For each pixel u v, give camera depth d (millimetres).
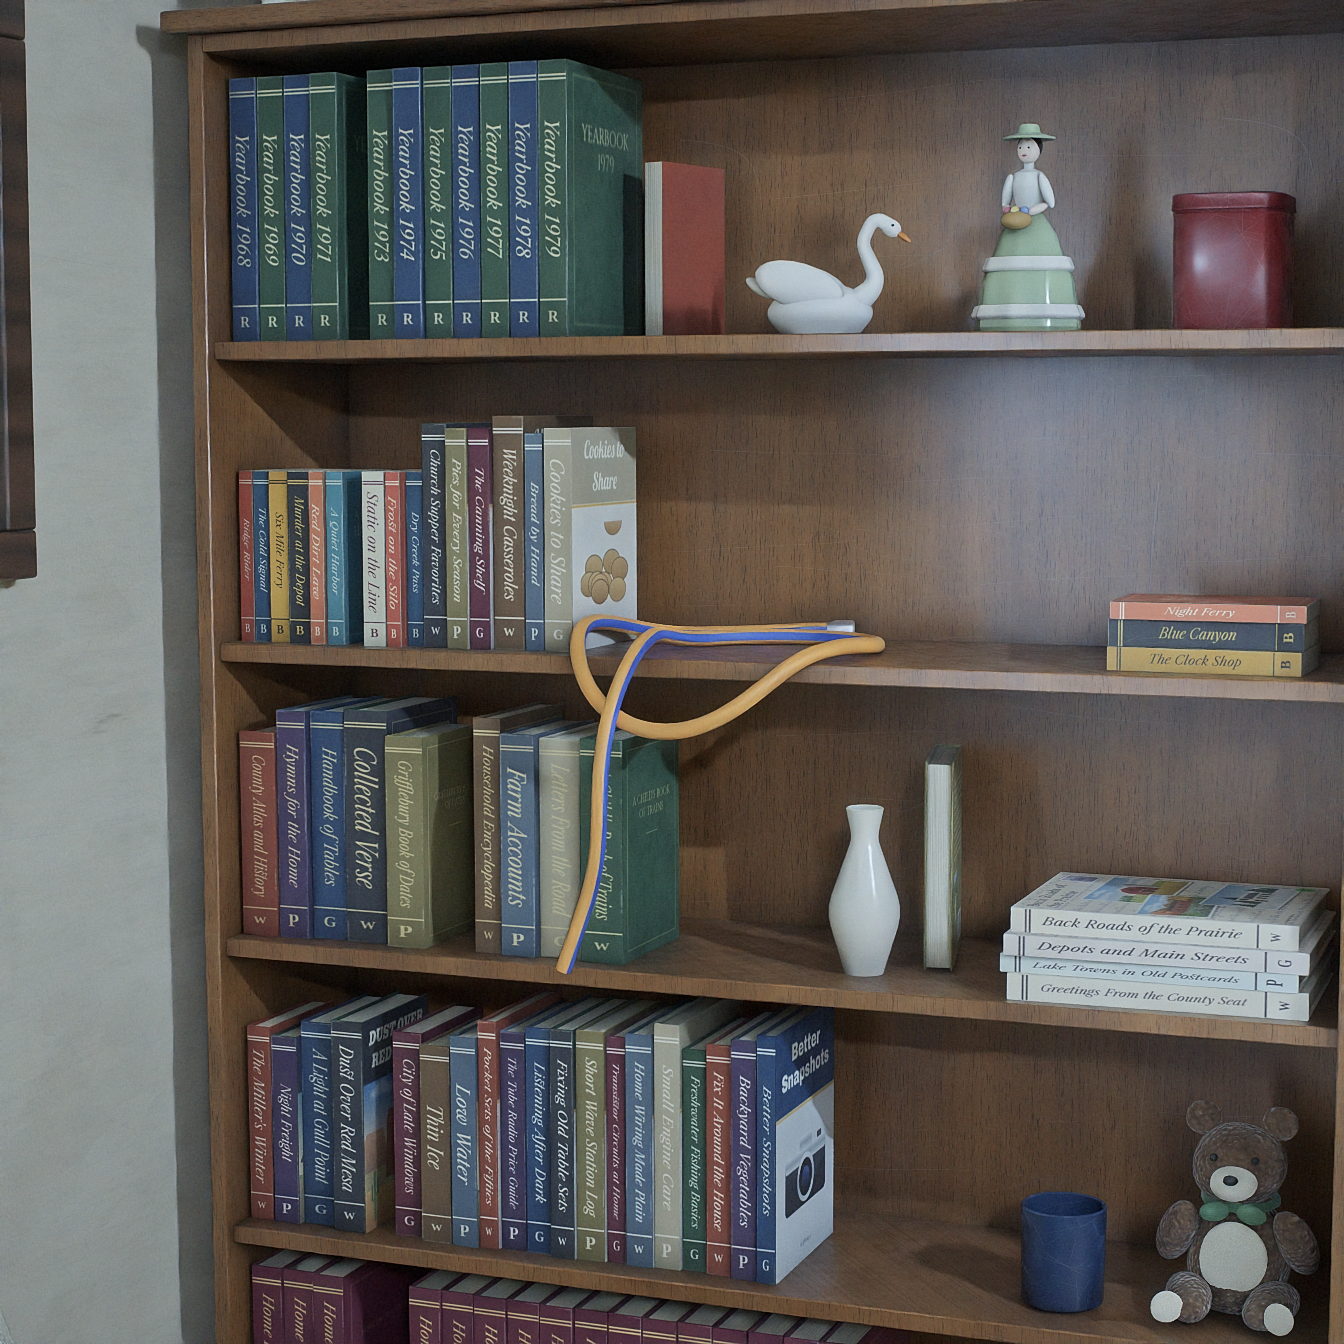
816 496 2721
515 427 2570
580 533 2577
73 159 2538
